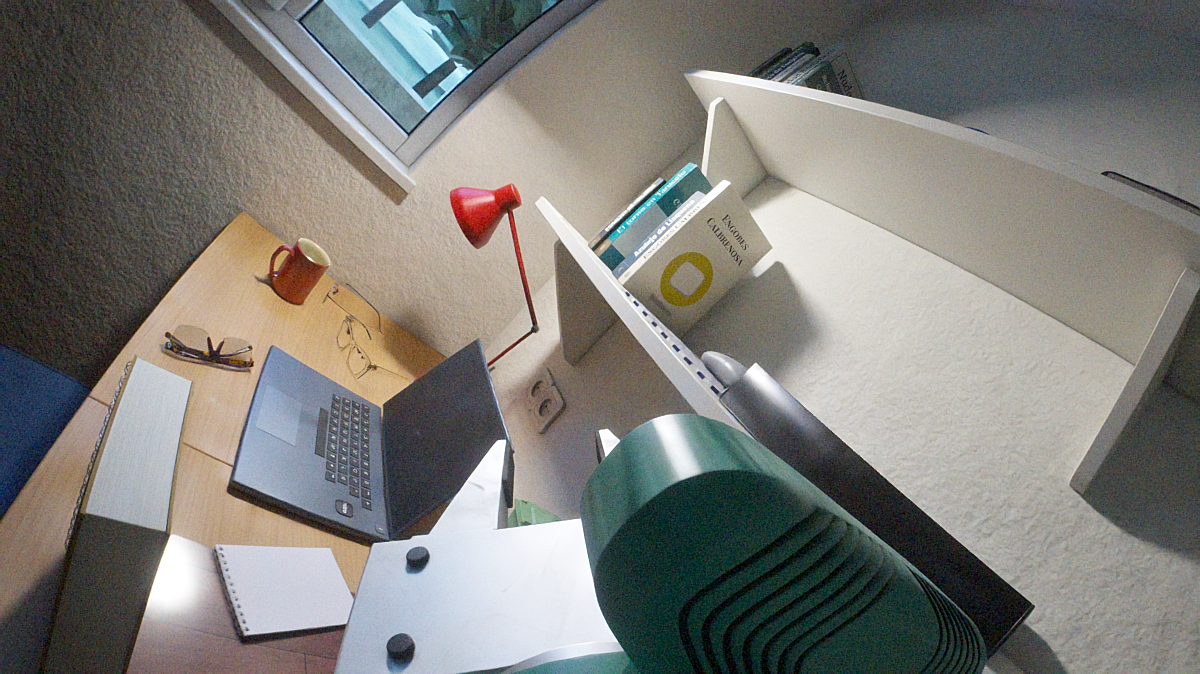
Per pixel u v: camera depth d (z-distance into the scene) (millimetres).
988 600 305
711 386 503
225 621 216
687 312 821
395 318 922
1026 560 524
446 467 554
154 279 450
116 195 340
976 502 576
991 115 913
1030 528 540
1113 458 543
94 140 275
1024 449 587
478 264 1019
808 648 60
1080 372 608
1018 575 519
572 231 754
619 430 825
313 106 578
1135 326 527
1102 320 570
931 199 657
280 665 242
